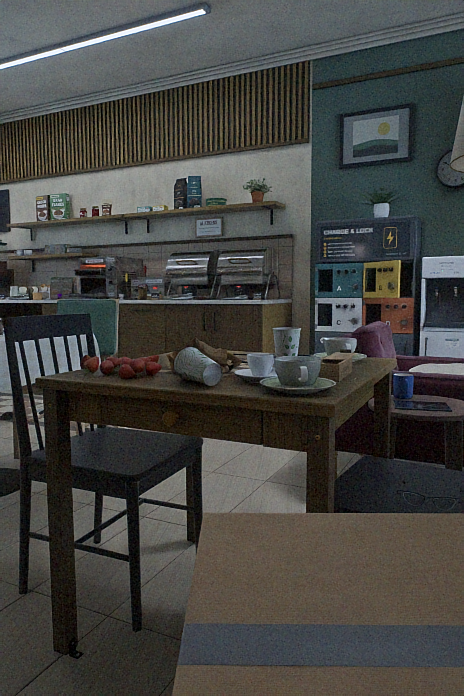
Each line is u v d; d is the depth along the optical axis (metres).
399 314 3.825
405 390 2.104
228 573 0.625
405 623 0.529
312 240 4.385
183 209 4.612
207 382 1.169
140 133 5.005
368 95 4.084
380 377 1.400
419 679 0.452
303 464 2.911
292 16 3.738
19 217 5.813
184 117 4.793
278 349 1.441
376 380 1.349
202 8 3.562
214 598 0.574
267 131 4.460
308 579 0.611
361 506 1.210
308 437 1.016
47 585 1.709
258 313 3.926
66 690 1.256
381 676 0.456
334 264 4.000
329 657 0.478
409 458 2.313
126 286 4.850
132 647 1.408
